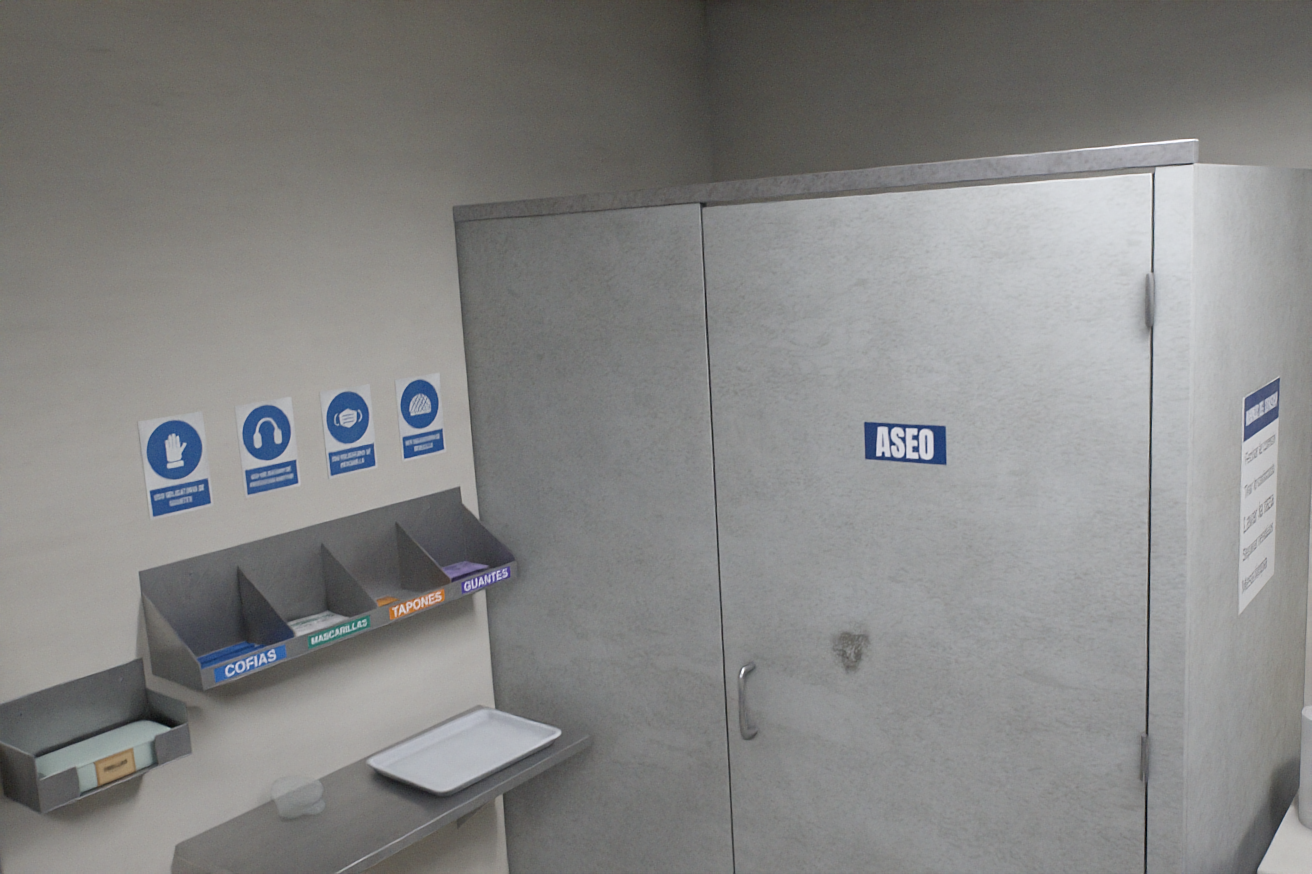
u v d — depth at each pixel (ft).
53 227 6.725
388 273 8.605
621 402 8.346
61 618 6.888
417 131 8.739
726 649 8.144
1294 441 8.281
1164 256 6.011
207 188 7.452
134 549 7.212
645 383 8.186
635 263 8.066
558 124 9.906
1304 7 8.426
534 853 9.709
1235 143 8.836
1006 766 7.014
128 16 6.994
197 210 7.408
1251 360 7.093
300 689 8.215
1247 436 7.083
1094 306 6.263
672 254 7.866
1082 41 9.371
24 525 6.694
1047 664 6.753
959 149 10.121
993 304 6.594
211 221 7.486
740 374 7.696
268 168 7.783
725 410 7.816
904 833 7.521
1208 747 6.802
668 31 10.984
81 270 6.863
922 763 7.356
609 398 8.407
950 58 10.037
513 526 9.218
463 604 9.374
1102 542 6.446
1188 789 6.494
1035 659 6.792
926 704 7.270
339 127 8.200
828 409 7.343
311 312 8.108
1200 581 6.437
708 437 7.937
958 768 7.210
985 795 7.129
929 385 6.907
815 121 10.899
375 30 8.391
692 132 11.360
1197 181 5.926
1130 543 6.355
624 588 8.622
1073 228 6.262
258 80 7.689
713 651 8.216
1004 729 6.982
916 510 7.092
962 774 7.200
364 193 8.397
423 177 8.808
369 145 8.407
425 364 8.927
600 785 9.111
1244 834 7.723
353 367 8.410
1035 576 6.709
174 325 7.332
